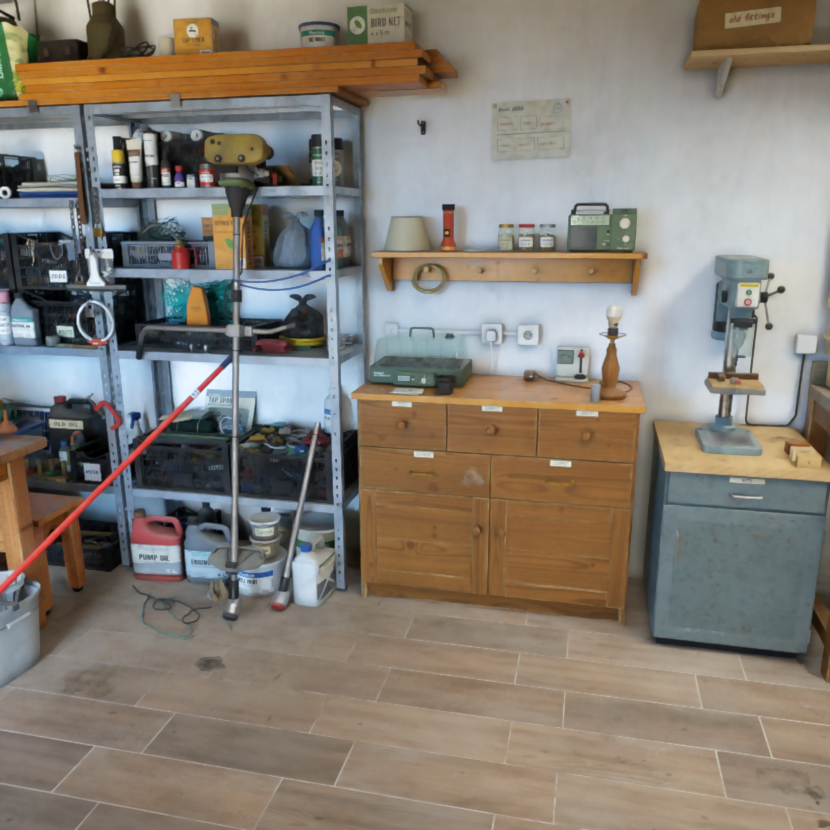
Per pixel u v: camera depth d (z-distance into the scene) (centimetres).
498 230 308.5
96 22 295.2
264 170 278.8
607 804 204.0
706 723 236.5
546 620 297.4
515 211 305.1
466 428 285.5
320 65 269.3
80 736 232.0
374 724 236.8
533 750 224.8
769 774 214.7
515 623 295.4
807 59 260.9
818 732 232.1
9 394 384.0
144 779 214.0
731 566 263.0
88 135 296.3
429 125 304.4
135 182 298.3
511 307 315.1
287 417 351.5
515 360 320.3
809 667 265.6
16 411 382.8
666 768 217.2
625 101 285.9
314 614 302.9
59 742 229.3
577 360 310.7
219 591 314.2
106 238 321.7
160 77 283.6
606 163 292.8
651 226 294.8
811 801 204.7
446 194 309.6
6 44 298.3
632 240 282.3
